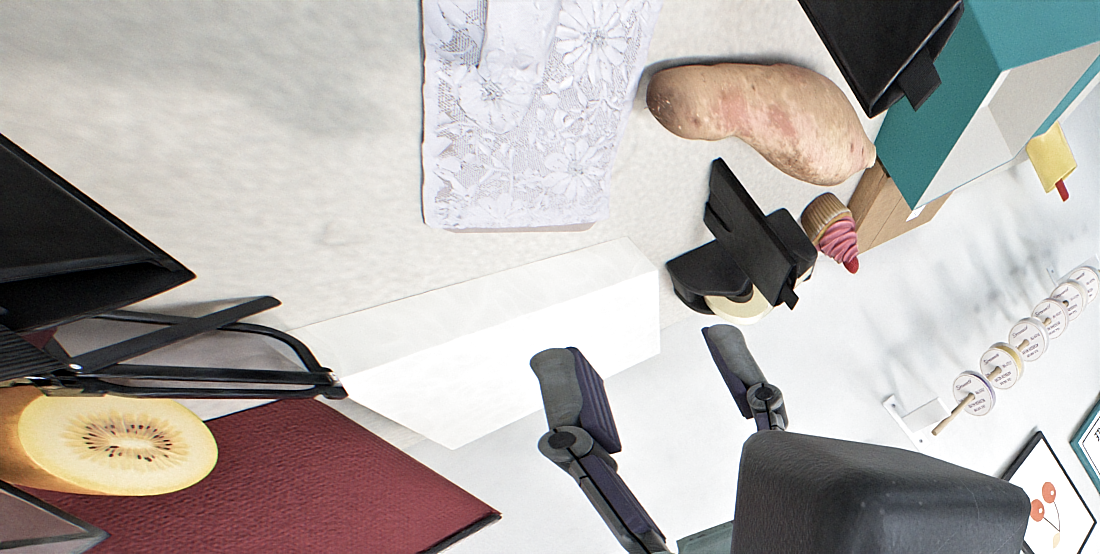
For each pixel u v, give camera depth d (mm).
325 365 206
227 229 156
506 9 152
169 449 178
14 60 104
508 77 171
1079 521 923
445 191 193
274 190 156
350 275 198
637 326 357
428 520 263
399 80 153
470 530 278
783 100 246
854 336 615
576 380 116
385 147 167
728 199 306
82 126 118
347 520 237
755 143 257
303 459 225
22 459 145
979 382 603
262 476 216
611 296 298
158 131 127
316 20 129
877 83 208
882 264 659
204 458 189
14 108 109
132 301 89
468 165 190
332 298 202
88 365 143
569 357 118
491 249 236
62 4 102
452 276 234
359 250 192
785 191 387
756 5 219
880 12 195
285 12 124
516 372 299
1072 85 457
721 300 394
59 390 138
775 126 251
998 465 792
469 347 248
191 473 185
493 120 180
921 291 706
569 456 105
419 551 262
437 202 194
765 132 252
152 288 91
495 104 175
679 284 373
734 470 495
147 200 137
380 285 212
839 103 274
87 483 157
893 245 676
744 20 221
